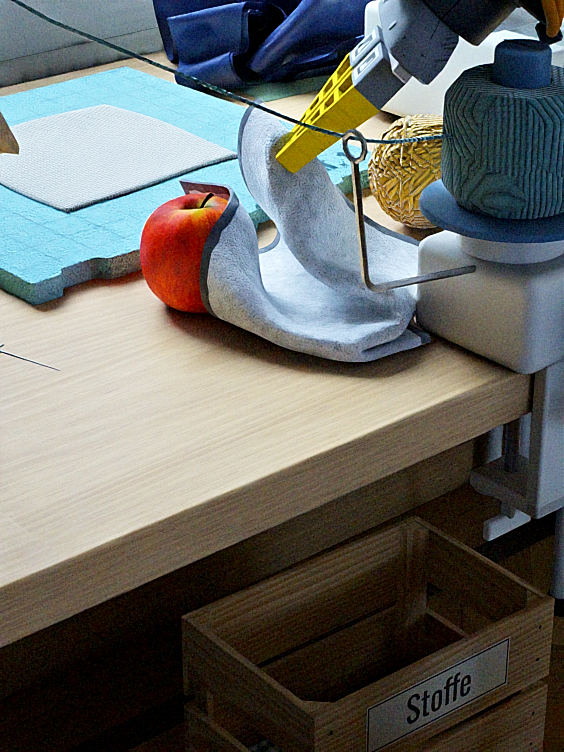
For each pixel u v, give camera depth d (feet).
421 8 2.974
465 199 2.983
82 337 3.177
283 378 3.029
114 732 6.042
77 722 6.091
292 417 2.902
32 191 3.689
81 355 3.111
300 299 3.295
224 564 6.730
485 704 5.561
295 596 5.779
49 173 3.786
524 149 2.894
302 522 6.943
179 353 3.118
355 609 5.995
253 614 5.681
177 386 3.003
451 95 2.962
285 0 4.780
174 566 2.658
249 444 2.819
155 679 6.312
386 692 5.219
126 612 6.471
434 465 7.370
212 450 2.802
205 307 3.176
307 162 3.160
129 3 5.622
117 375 3.040
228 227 3.171
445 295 3.104
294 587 5.760
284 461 2.770
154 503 2.655
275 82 4.545
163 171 3.797
